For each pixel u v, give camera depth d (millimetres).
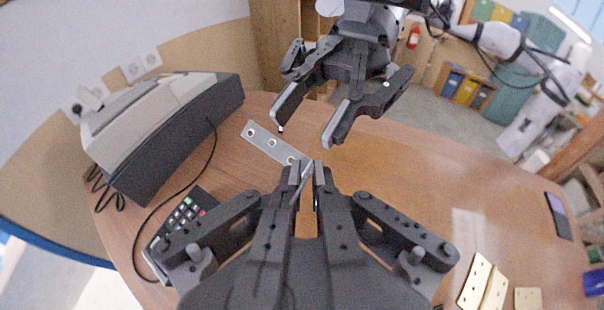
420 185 283
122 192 194
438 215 238
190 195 232
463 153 339
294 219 92
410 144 362
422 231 57
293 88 135
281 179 106
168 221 195
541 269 109
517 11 945
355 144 359
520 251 152
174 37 504
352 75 124
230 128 404
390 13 133
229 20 732
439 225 226
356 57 129
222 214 67
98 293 478
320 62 141
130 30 327
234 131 396
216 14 641
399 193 275
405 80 116
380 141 365
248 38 928
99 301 442
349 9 121
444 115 1992
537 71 196
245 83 1068
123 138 190
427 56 2246
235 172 313
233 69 917
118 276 636
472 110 2128
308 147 357
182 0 450
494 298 117
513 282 122
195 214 211
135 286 144
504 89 1521
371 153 341
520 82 1297
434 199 260
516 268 136
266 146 148
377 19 124
